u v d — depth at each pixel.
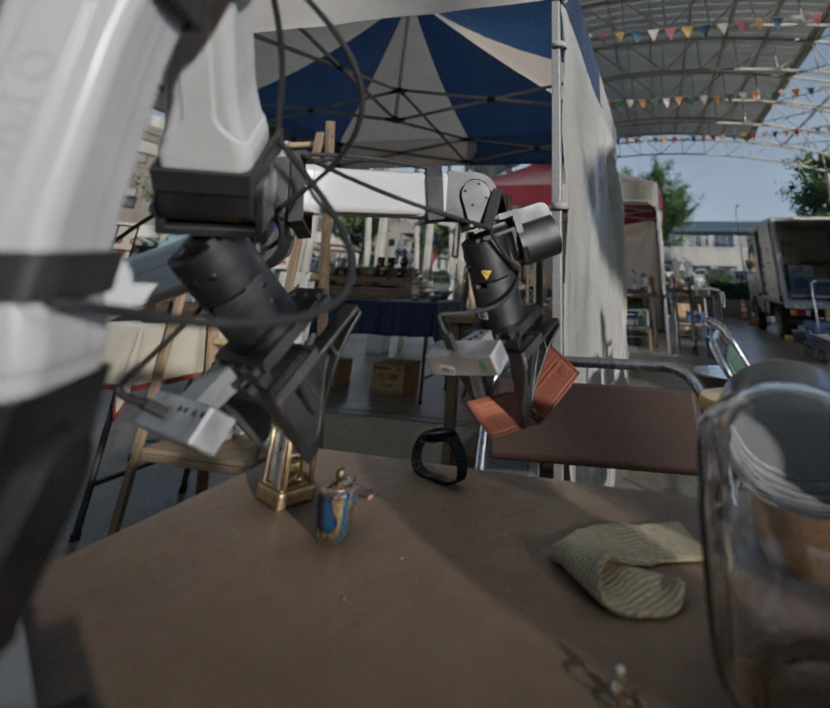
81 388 0.195
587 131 2.122
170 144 0.359
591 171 2.185
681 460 0.903
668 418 0.956
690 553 0.446
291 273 1.936
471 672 0.312
